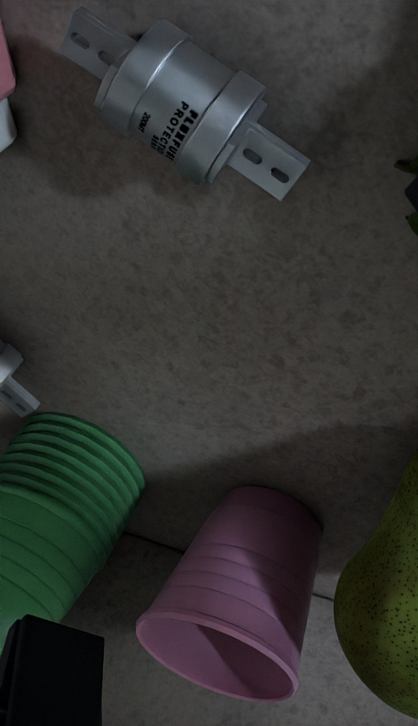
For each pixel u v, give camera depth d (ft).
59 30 0.606
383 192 0.600
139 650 1.051
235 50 0.561
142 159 0.670
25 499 0.920
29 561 0.880
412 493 0.723
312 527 0.945
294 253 0.680
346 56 0.532
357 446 0.837
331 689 0.999
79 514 0.940
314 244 0.664
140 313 0.819
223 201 0.669
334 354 0.750
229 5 0.537
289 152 0.551
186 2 0.548
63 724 0.257
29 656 0.269
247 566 0.854
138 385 0.913
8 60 0.627
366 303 0.689
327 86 0.554
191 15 0.554
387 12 0.497
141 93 0.515
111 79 0.517
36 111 0.676
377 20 0.504
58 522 0.916
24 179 0.742
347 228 0.639
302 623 0.862
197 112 0.519
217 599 0.815
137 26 0.577
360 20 0.509
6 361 0.906
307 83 0.559
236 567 0.850
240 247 0.699
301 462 0.897
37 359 0.957
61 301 0.856
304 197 0.633
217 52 0.568
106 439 1.008
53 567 0.898
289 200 0.641
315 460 0.884
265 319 0.753
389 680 0.696
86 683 0.275
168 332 0.823
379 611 0.702
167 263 0.750
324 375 0.777
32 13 0.603
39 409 1.042
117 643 1.060
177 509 1.091
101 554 0.962
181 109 0.519
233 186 0.653
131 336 0.852
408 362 0.719
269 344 0.776
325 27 0.522
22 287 0.865
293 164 0.552
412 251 0.629
